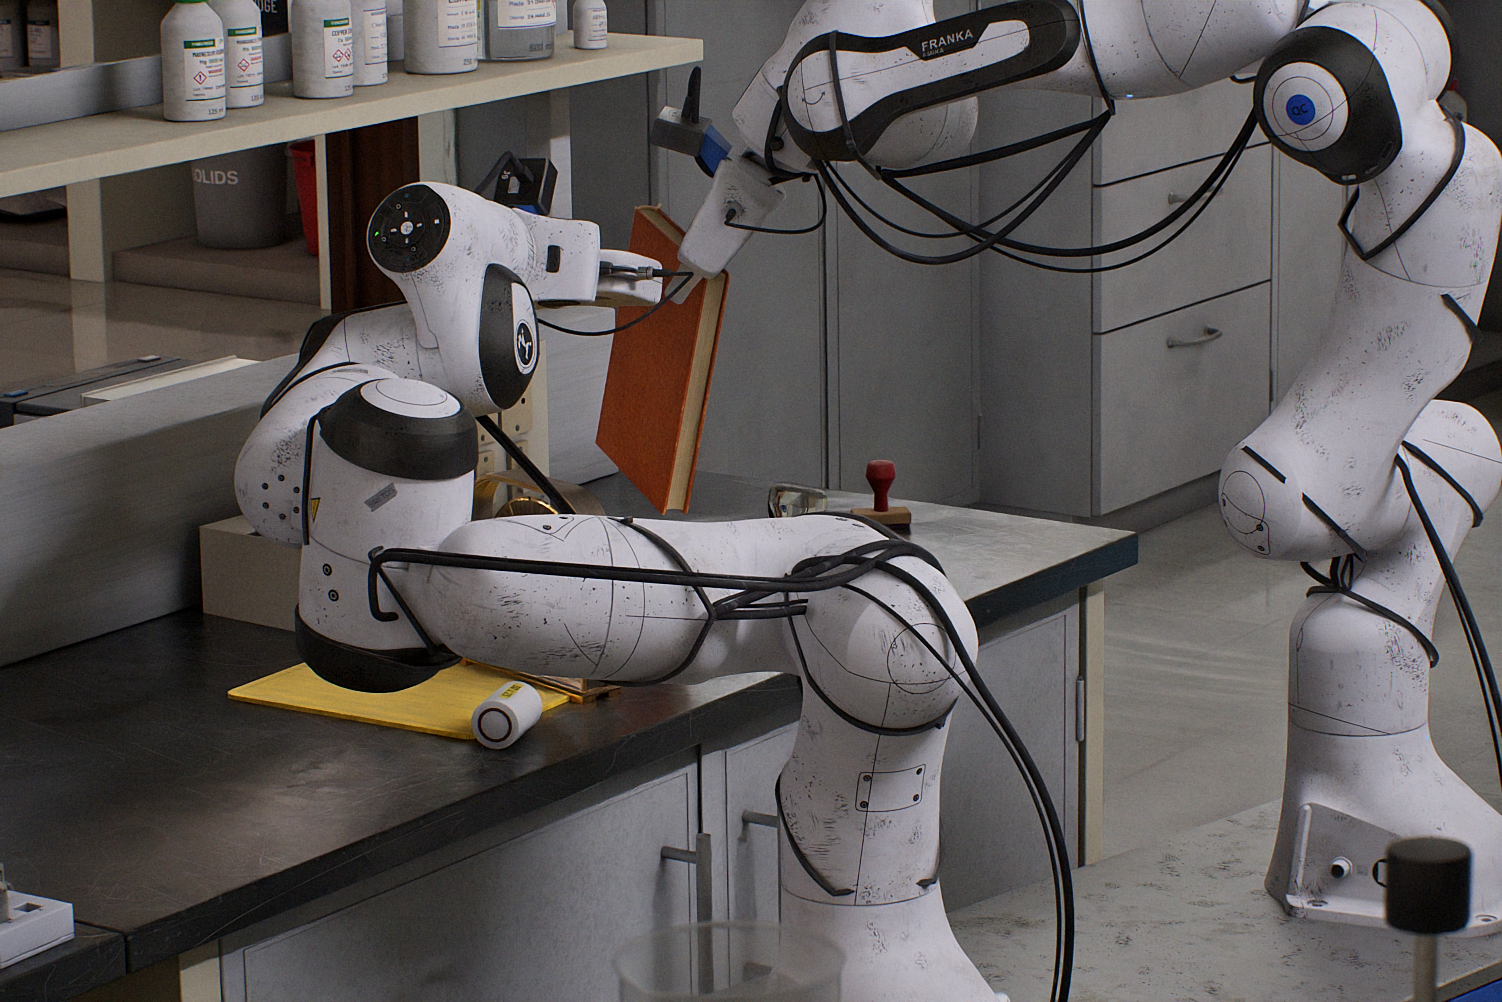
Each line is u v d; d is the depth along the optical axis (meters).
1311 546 3.252
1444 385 3.239
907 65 3.289
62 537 3.469
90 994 2.933
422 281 3.217
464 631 2.822
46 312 9.684
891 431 7.013
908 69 3.289
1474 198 3.165
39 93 3.464
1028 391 7.257
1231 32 3.201
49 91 3.473
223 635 3.520
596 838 3.260
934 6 6.965
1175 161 7.289
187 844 2.969
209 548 3.573
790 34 3.449
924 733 2.891
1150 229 3.286
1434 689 6.456
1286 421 3.254
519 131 6.534
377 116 3.575
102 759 3.174
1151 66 3.241
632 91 6.395
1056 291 7.185
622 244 6.463
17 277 10.138
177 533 3.584
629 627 2.836
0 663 3.427
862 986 2.925
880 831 2.924
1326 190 7.762
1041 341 7.222
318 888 2.940
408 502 2.849
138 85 3.559
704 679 2.893
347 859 2.963
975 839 3.722
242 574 3.554
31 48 10.482
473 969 3.153
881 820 2.922
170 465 3.566
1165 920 3.327
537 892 3.206
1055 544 3.784
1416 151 3.162
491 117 6.560
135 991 2.907
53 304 9.781
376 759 3.165
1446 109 3.197
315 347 3.267
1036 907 3.364
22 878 2.898
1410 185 3.167
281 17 3.738
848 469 6.921
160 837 2.985
